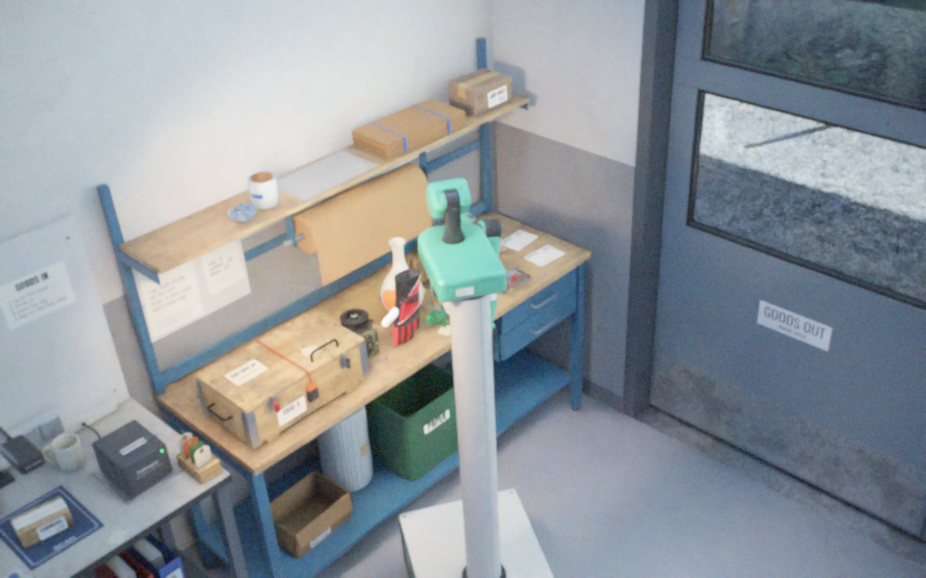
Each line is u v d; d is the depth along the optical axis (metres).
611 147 4.024
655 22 3.632
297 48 3.494
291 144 3.622
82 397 3.312
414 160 4.130
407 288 3.579
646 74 3.756
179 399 3.498
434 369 4.168
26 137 2.905
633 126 3.901
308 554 3.791
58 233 3.044
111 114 3.070
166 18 3.094
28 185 2.958
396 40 3.824
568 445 4.506
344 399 3.461
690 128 3.880
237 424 3.238
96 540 2.905
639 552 3.967
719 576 3.855
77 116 2.993
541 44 4.050
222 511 3.188
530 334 4.165
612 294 4.382
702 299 4.209
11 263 2.970
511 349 4.098
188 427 3.444
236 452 3.254
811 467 4.191
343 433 3.878
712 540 4.007
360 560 3.988
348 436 3.893
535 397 4.520
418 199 3.872
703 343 4.312
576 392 4.638
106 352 3.317
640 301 4.294
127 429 3.121
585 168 4.172
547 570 3.526
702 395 4.447
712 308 4.192
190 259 3.122
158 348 3.506
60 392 3.244
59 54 2.891
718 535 4.028
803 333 3.923
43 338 3.132
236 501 4.064
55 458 3.209
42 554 2.869
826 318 3.822
